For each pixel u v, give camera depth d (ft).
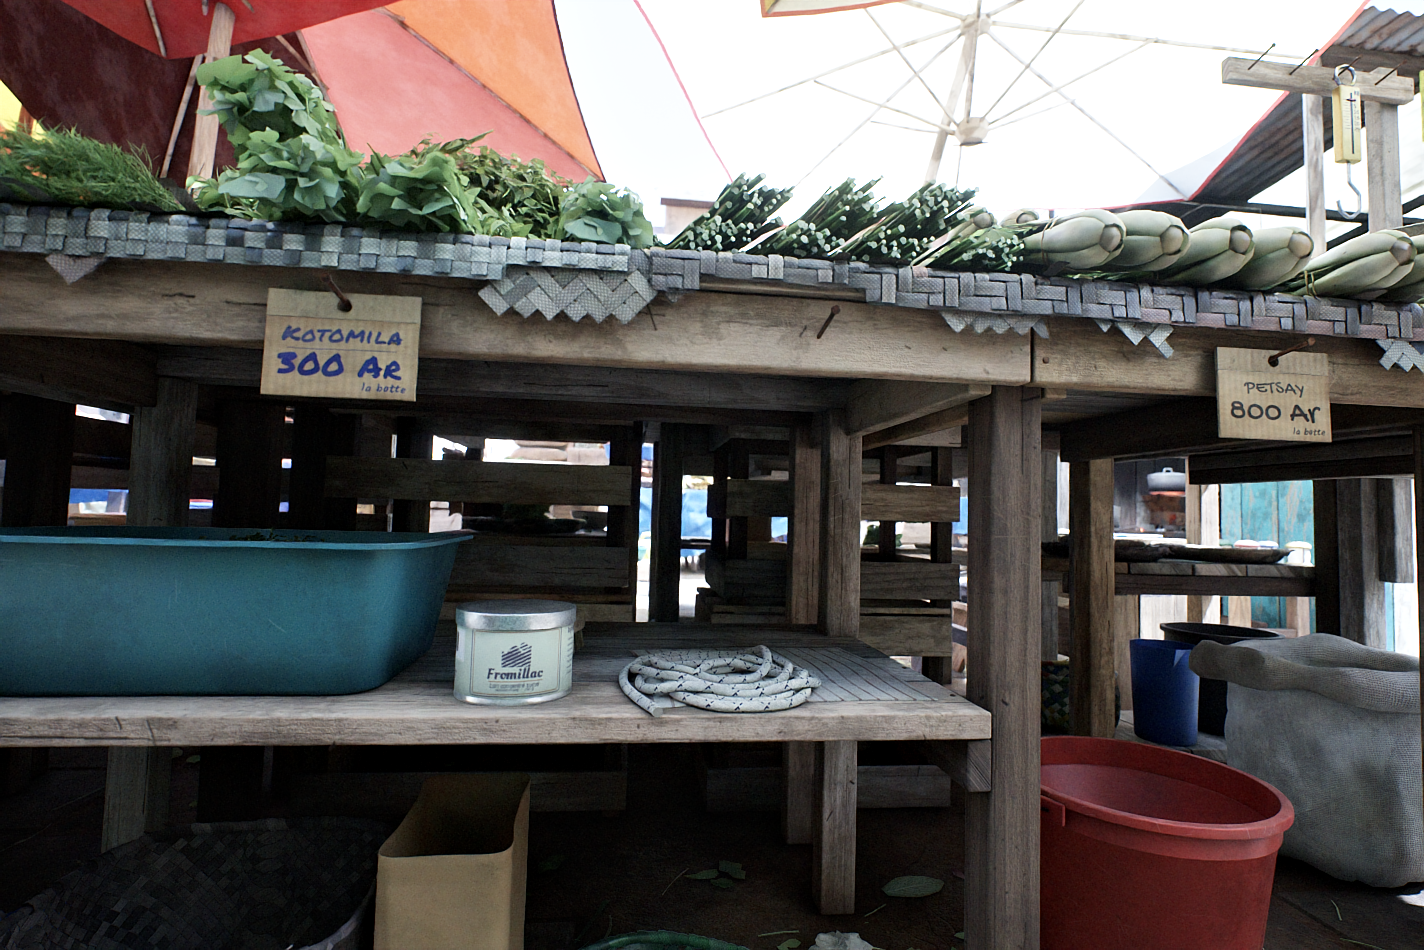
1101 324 1.951
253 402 3.486
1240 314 1.993
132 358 2.707
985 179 11.221
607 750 4.008
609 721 1.828
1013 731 1.994
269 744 1.730
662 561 5.328
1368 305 2.048
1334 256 2.064
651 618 7.142
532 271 1.779
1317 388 2.034
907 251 1.984
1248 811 2.577
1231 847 2.172
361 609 1.911
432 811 2.553
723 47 8.155
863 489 4.203
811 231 2.006
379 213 1.714
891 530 5.190
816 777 3.193
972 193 1.970
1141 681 4.652
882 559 5.182
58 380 2.359
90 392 2.506
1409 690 3.313
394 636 2.035
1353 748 3.420
